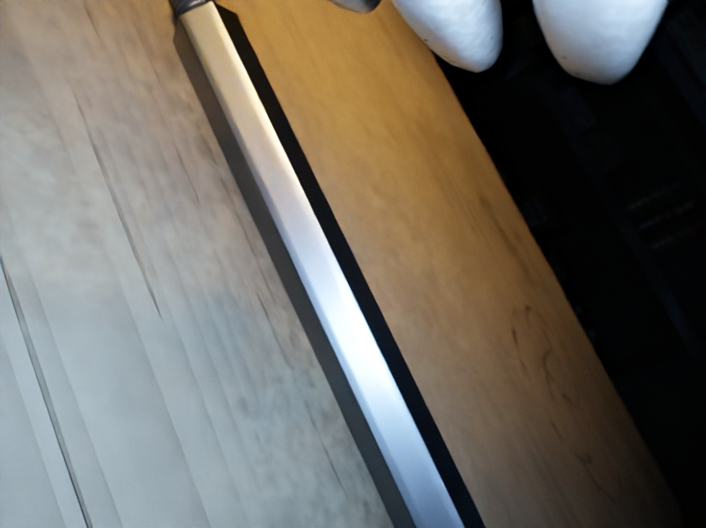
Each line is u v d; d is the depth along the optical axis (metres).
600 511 0.344
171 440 0.120
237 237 0.175
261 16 0.282
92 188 0.136
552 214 2.149
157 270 0.141
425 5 0.065
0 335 0.102
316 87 0.297
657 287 1.917
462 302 0.322
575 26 0.056
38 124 0.132
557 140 2.478
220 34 0.185
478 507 0.218
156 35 0.193
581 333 0.589
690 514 2.214
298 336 0.176
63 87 0.145
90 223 0.131
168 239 0.149
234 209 0.181
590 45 0.059
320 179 0.245
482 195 0.515
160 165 0.161
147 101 0.171
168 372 0.128
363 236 0.253
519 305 0.429
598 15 0.052
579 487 0.333
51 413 0.102
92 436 0.106
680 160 2.248
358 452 0.172
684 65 1.933
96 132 0.147
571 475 0.332
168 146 0.169
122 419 0.113
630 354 2.371
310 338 0.176
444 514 0.157
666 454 2.321
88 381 0.111
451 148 0.504
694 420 2.265
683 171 2.245
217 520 0.120
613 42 0.057
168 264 0.145
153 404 0.121
